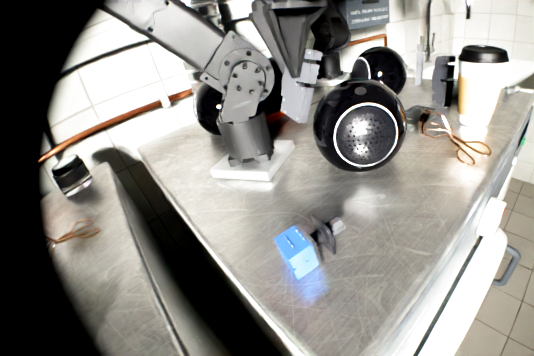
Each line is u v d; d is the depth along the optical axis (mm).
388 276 179
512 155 370
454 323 332
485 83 303
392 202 244
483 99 317
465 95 330
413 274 178
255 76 258
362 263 192
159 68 511
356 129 242
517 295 1029
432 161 293
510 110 386
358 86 250
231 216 260
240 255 214
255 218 252
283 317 164
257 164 315
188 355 160
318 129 268
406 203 240
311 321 160
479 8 1337
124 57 454
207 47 239
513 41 1302
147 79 501
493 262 376
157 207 608
